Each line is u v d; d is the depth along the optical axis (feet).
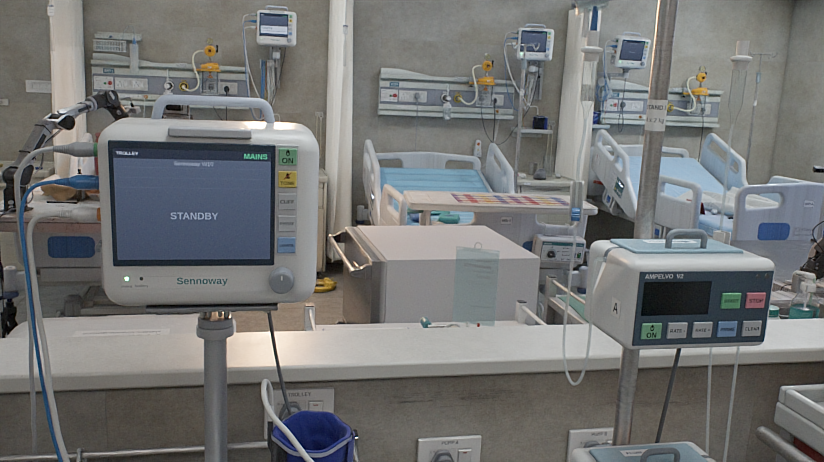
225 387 3.507
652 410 4.698
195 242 3.101
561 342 4.628
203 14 18.031
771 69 21.495
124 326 5.598
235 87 18.311
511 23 19.646
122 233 3.031
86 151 3.077
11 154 17.765
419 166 19.348
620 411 3.467
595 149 19.500
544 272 13.437
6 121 17.600
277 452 3.364
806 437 4.224
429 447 4.391
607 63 20.422
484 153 20.205
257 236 3.148
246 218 3.119
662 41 3.136
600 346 4.589
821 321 5.333
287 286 3.170
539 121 19.879
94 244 11.702
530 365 4.344
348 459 3.421
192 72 18.042
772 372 4.831
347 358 4.193
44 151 3.065
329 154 18.490
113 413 3.990
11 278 11.561
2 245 16.511
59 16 16.154
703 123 21.002
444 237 9.711
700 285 2.855
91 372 3.837
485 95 19.661
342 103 17.962
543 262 13.390
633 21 20.336
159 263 3.093
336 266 19.664
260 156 3.067
